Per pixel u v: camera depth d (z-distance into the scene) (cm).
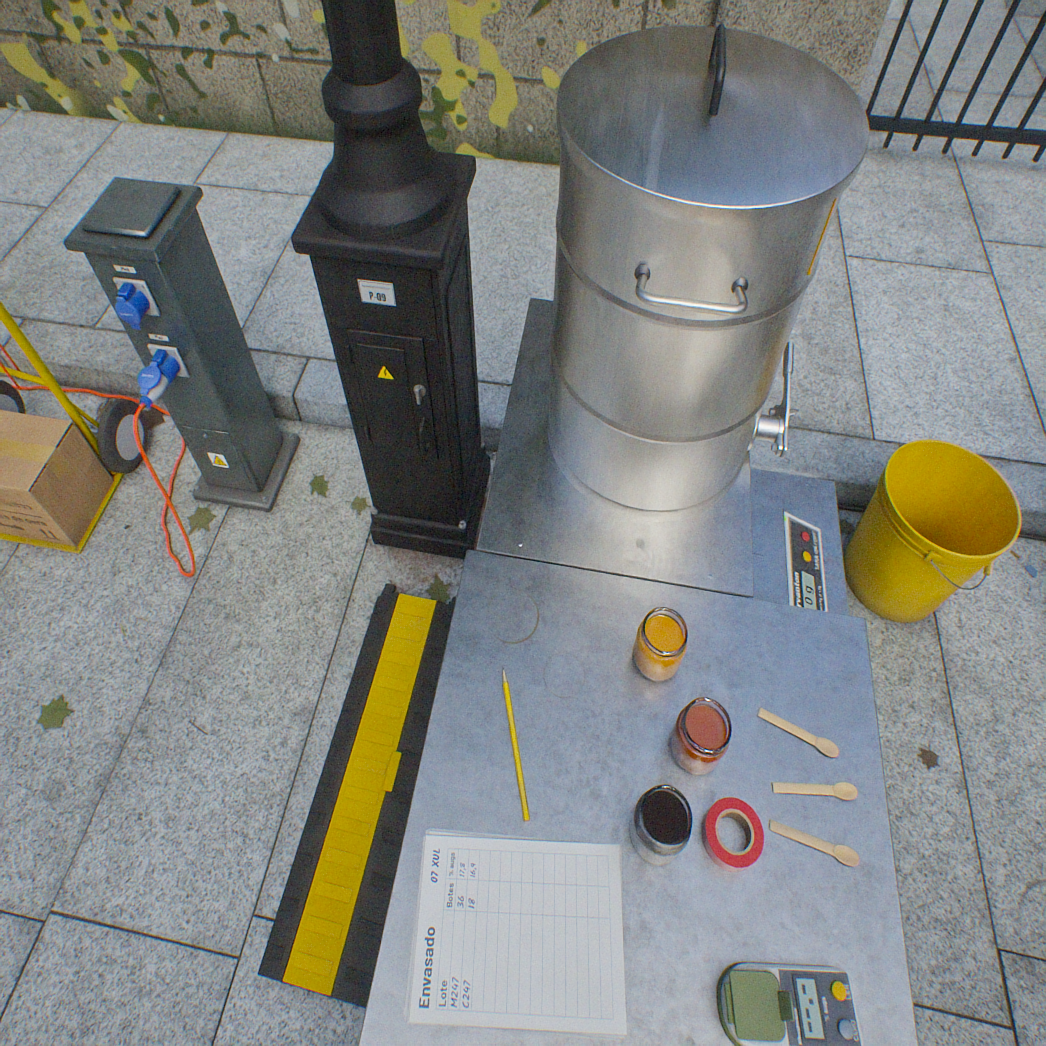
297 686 174.2
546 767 75.3
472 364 169.2
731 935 66.7
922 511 186.7
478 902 68.1
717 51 68.2
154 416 221.8
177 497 205.2
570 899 68.2
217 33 264.0
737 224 64.7
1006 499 164.2
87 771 163.3
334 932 137.1
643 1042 62.3
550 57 248.4
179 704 171.8
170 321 154.9
